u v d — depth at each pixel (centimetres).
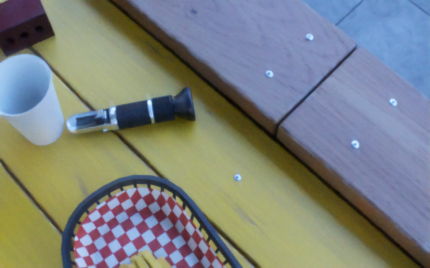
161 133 66.2
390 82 63.3
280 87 63.0
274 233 60.9
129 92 68.6
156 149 65.3
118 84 69.1
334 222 61.4
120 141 65.8
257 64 64.3
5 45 69.1
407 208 56.8
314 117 61.4
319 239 60.6
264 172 64.0
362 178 58.2
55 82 69.3
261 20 67.0
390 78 63.5
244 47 65.3
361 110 61.7
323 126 60.9
